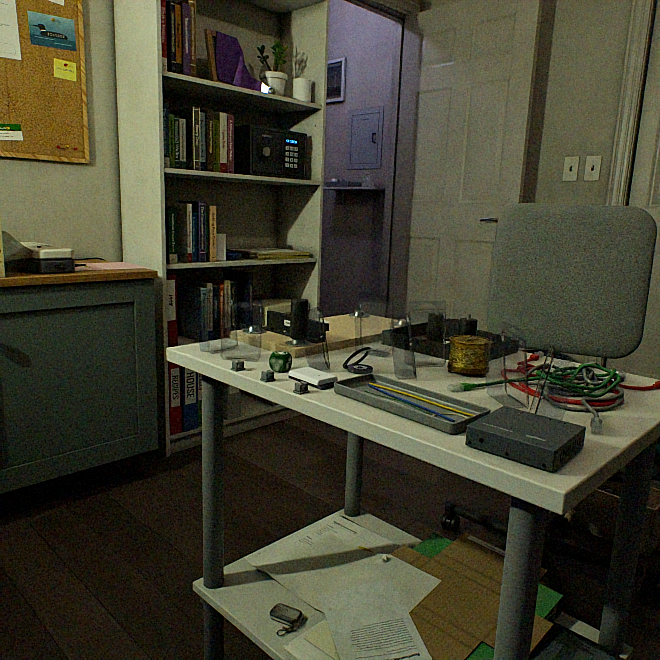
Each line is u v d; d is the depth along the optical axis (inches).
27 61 76.23
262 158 93.98
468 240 121.87
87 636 51.23
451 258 125.38
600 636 40.21
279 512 73.40
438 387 34.55
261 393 34.33
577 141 110.05
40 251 66.48
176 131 82.03
